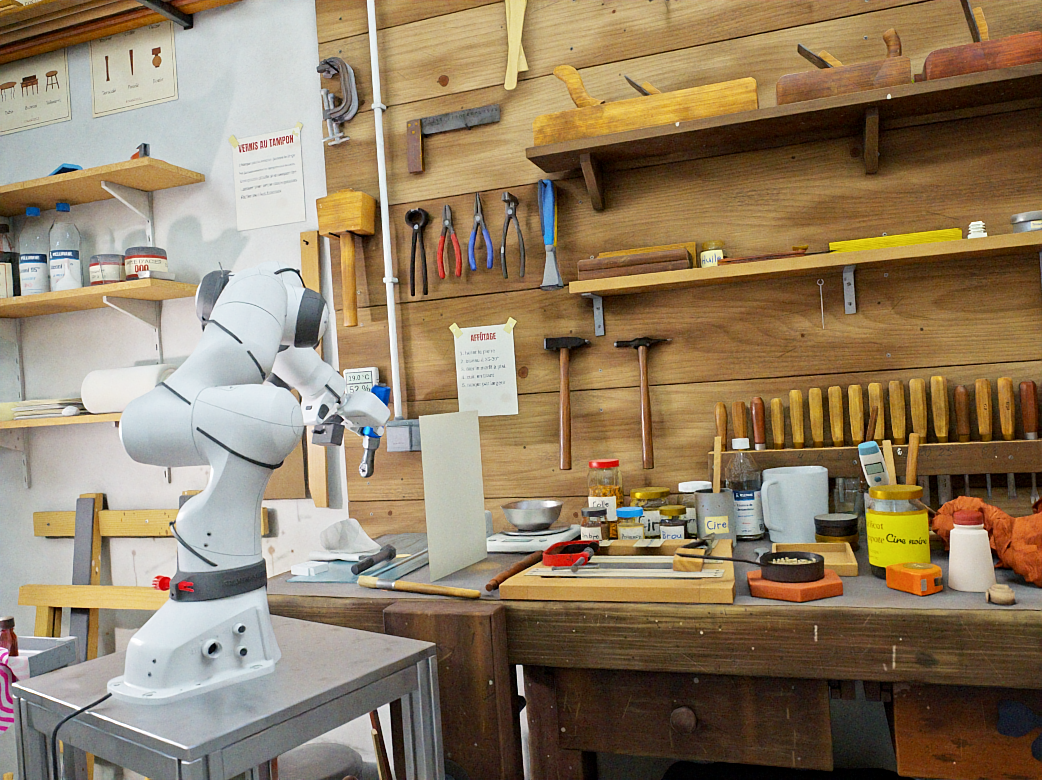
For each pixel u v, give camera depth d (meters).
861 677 1.127
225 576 1.102
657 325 1.806
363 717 2.094
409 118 1.989
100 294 2.071
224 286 1.351
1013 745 1.109
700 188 1.768
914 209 1.633
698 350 1.778
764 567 1.231
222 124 2.190
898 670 1.112
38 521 2.387
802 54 1.619
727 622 1.184
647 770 1.859
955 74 1.493
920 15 1.622
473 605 1.290
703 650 1.196
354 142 2.039
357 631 1.272
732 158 1.745
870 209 1.660
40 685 1.111
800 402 1.680
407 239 1.997
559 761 1.773
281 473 2.137
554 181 1.873
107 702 1.028
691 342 1.783
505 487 1.930
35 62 2.396
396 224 2.006
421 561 1.628
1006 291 1.585
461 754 1.264
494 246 1.924
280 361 1.676
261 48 2.145
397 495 2.023
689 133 1.644
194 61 2.215
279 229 2.140
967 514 1.173
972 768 1.126
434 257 1.975
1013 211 1.577
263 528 2.134
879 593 1.190
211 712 0.971
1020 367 1.580
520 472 1.917
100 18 2.214
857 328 1.674
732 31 1.739
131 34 2.280
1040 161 1.561
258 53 2.148
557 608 1.268
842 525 1.458
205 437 1.100
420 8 1.972
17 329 2.433
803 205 1.701
